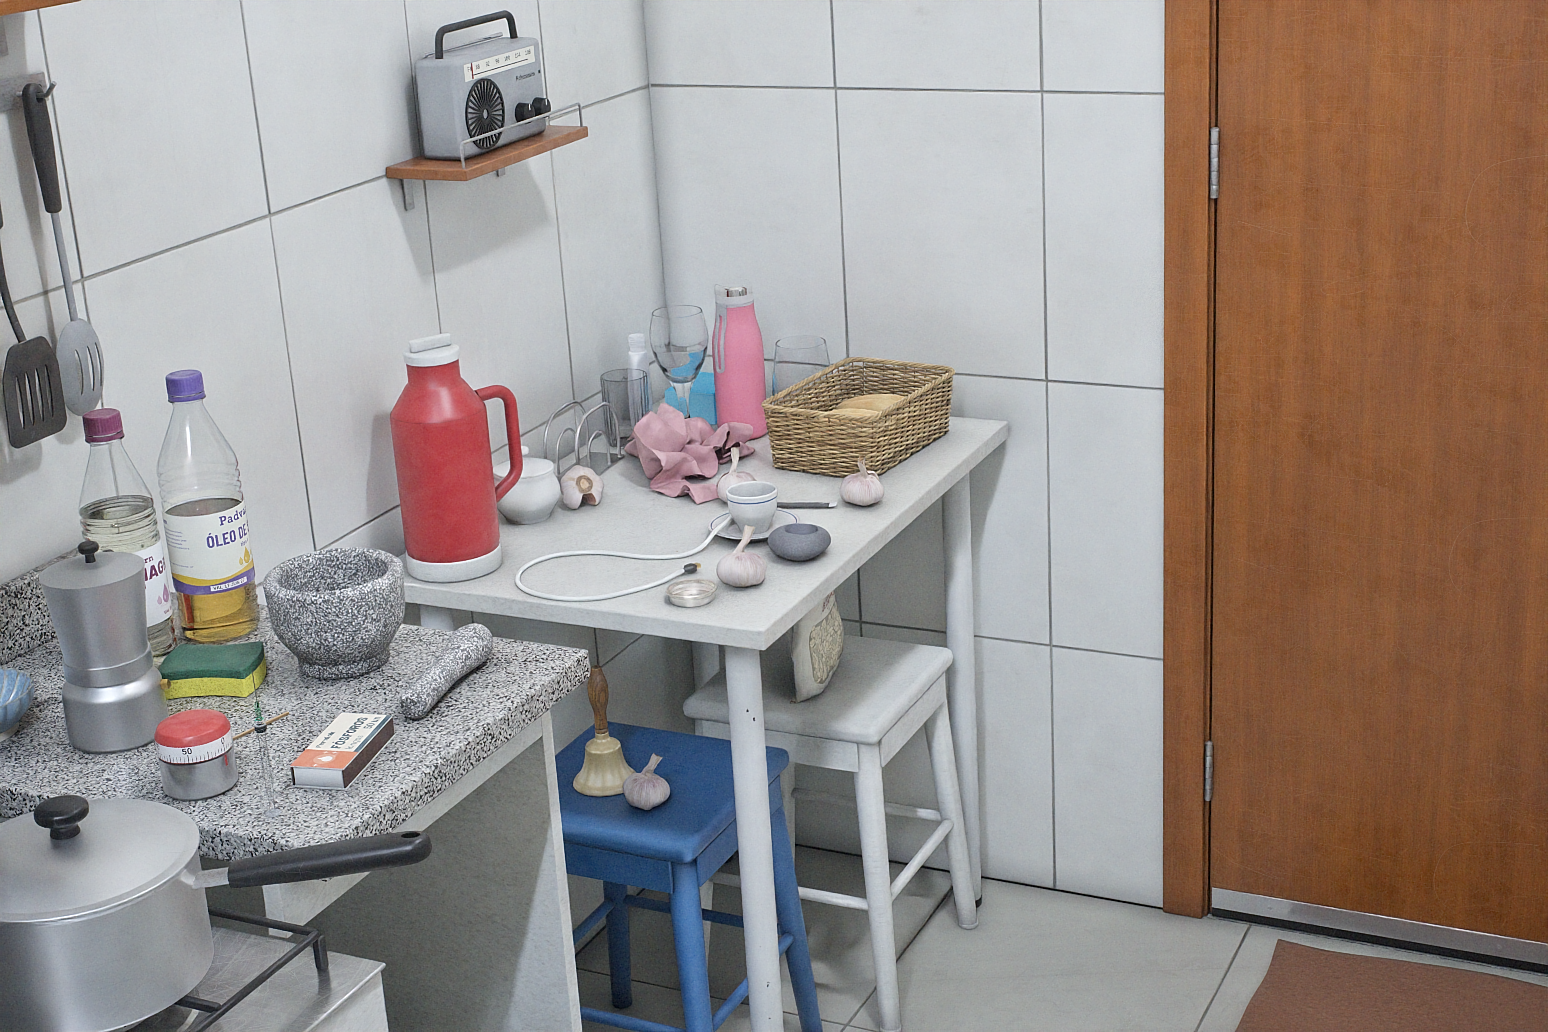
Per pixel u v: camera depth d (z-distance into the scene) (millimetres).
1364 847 3143
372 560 2121
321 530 2624
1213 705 3171
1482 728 3010
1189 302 2976
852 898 3021
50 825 1566
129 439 2311
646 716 3415
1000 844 3402
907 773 3432
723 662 3513
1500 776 3021
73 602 1897
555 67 2996
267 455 2519
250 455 2492
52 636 2206
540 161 2987
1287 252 2910
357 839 1595
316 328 2579
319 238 2569
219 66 2383
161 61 2301
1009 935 3268
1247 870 3235
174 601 2287
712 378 3258
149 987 1561
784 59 3127
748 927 2664
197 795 1844
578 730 3228
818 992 3152
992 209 3067
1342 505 2991
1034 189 3031
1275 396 2981
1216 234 2956
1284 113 2853
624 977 3118
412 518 2643
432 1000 2325
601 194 3140
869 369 3146
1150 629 3173
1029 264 3070
